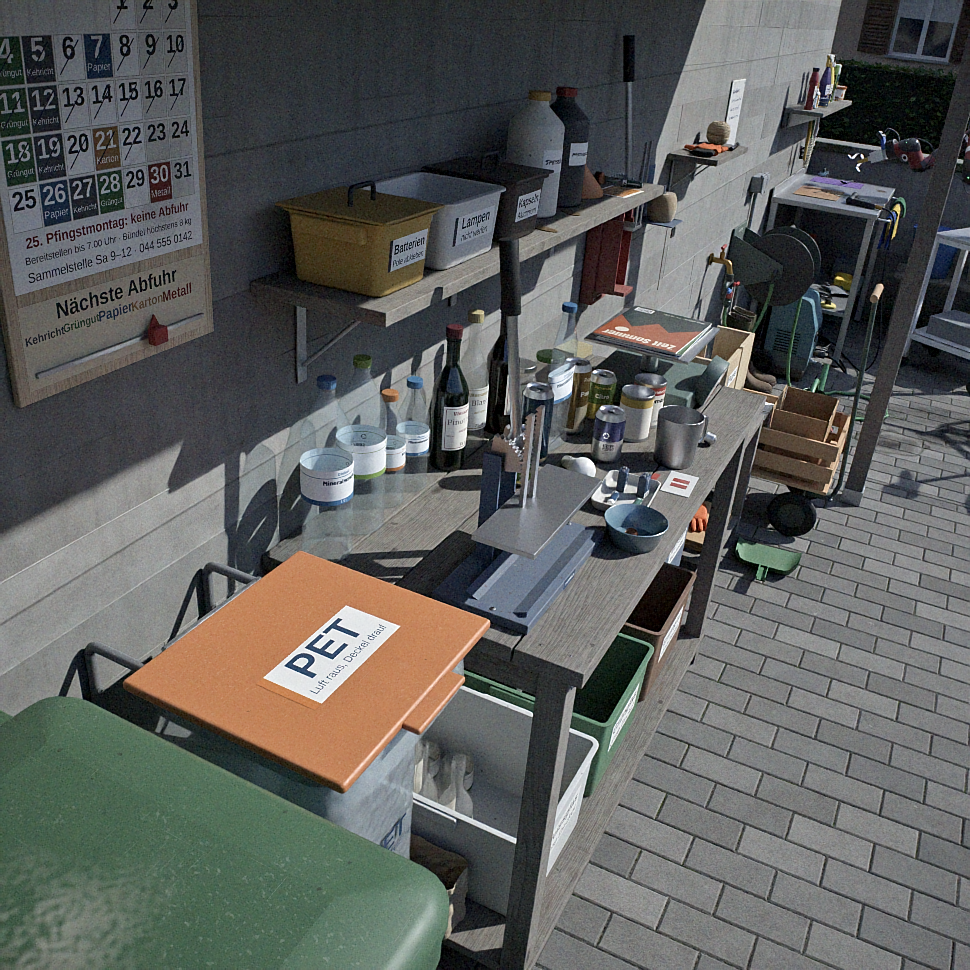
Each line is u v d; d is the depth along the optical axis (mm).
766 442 3425
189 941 780
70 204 1047
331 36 1401
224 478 1470
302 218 1324
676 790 2358
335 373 1674
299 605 1327
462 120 1828
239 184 1312
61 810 890
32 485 1130
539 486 1624
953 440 4459
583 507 1843
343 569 1415
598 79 2401
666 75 2891
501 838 1766
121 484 1268
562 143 1855
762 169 4666
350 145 1522
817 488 3427
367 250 1318
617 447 1997
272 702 1148
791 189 5274
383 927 816
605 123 2532
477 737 2163
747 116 4049
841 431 3602
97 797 908
